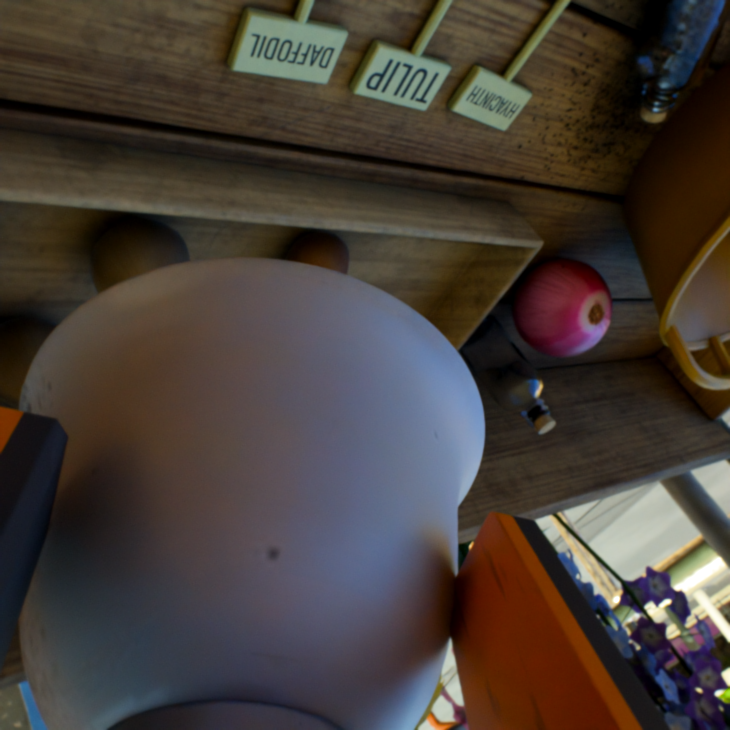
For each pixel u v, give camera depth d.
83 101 0.312
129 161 0.330
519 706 0.100
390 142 0.418
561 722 0.091
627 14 0.433
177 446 0.109
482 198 0.499
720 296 0.661
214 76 0.333
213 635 0.097
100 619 0.100
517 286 0.615
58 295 0.376
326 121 0.384
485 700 0.108
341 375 0.122
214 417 0.111
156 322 0.125
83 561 0.104
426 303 0.553
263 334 0.123
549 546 0.115
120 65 0.308
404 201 0.437
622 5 0.425
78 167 0.309
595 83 0.466
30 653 0.109
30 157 0.298
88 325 0.131
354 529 0.107
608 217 0.601
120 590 0.100
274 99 0.358
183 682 0.096
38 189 0.288
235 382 0.116
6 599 0.077
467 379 0.145
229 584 0.098
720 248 0.671
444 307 0.559
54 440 0.099
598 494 0.671
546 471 0.653
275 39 0.326
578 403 0.755
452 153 0.450
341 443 0.114
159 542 0.101
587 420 0.741
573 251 0.616
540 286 0.572
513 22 0.395
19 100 0.299
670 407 0.843
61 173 0.301
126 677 0.098
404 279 0.515
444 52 0.387
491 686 0.108
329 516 0.106
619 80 0.473
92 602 0.101
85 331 0.131
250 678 0.097
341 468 0.111
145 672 0.097
